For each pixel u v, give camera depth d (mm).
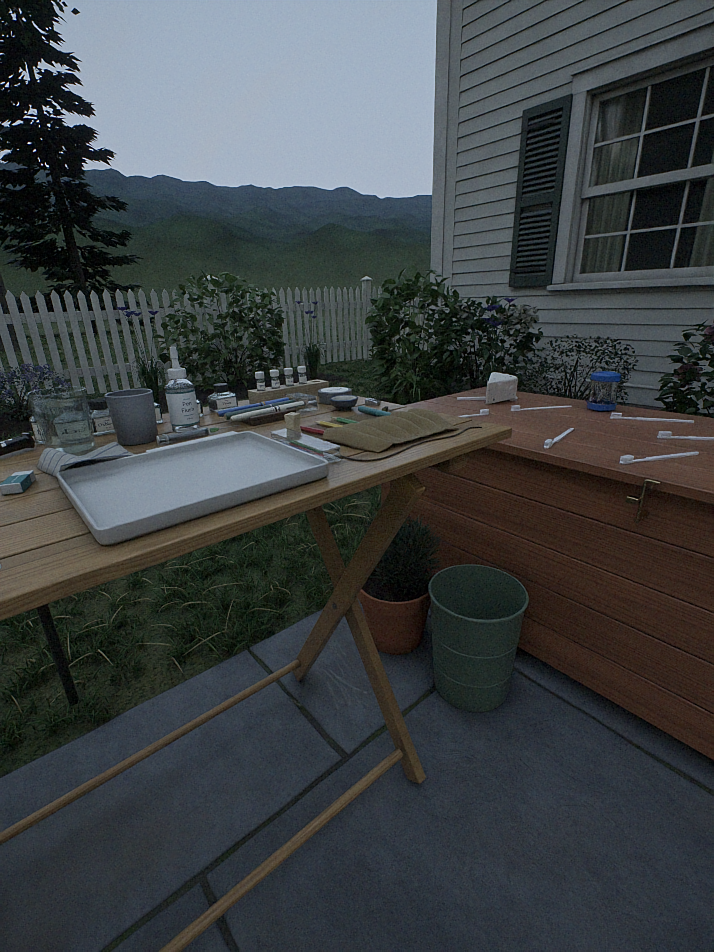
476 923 697
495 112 3518
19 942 691
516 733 996
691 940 671
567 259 3395
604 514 909
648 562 868
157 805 875
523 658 1200
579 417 1199
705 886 731
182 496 463
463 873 758
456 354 3265
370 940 682
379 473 524
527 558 1075
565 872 754
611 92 2980
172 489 481
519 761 936
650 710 941
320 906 722
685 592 832
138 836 825
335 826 830
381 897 731
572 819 830
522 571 1095
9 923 713
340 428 630
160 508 437
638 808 844
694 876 744
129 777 929
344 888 743
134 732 1026
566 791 877
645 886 733
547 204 3398
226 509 440
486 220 3796
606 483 890
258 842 810
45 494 490
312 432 676
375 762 943
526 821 829
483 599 1145
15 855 802
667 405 2621
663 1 2639
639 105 3055
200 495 464
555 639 1074
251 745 987
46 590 331
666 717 919
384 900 727
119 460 539
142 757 889
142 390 675
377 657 899
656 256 5964
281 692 1119
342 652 1240
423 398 3620
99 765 955
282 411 764
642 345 3170
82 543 385
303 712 1068
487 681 1006
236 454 586
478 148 3692
